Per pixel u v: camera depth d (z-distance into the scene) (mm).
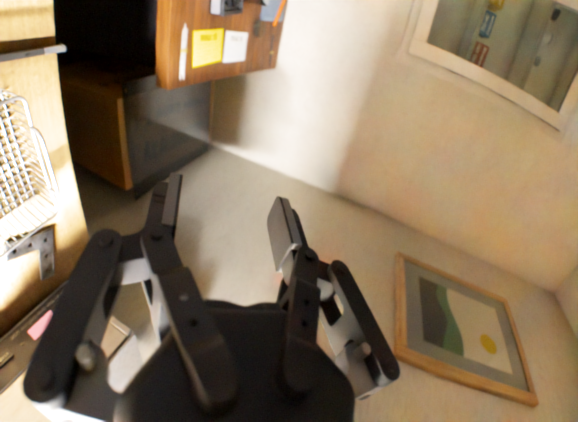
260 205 1036
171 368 72
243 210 987
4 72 169
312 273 123
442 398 568
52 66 211
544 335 788
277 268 145
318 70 1027
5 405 176
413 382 595
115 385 266
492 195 980
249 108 1203
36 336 235
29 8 168
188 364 71
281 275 785
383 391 566
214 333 79
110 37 574
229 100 1219
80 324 66
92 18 566
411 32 716
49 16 188
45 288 277
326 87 1046
